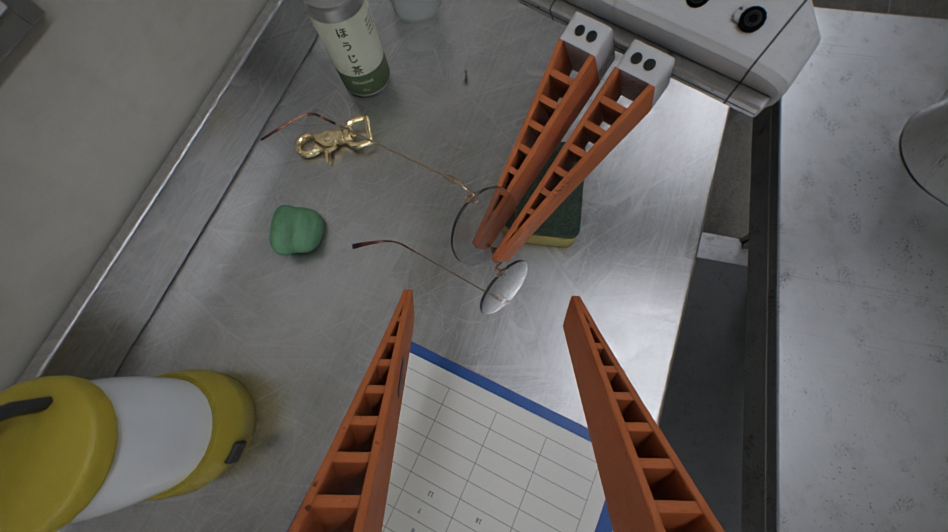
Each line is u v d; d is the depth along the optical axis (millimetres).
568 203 331
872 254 390
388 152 393
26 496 186
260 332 346
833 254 392
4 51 224
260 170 395
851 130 430
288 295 355
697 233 350
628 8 150
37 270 276
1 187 245
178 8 308
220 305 356
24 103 243
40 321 288
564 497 293
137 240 320
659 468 106
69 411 200
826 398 355
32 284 276
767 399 370
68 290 299
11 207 253
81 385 209
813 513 330
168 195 333
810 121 436
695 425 848
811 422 350
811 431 348
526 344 330
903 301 376
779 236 401
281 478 311
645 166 372
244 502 308
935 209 400
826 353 366
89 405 203
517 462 301
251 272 363
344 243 367
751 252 444
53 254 282
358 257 362
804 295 382
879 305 376
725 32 138
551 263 350
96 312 308
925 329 368
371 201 378
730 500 805
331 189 384
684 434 844
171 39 310
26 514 186
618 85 167
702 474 821
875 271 385
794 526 329
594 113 165
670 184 366
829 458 341
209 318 353
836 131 431
